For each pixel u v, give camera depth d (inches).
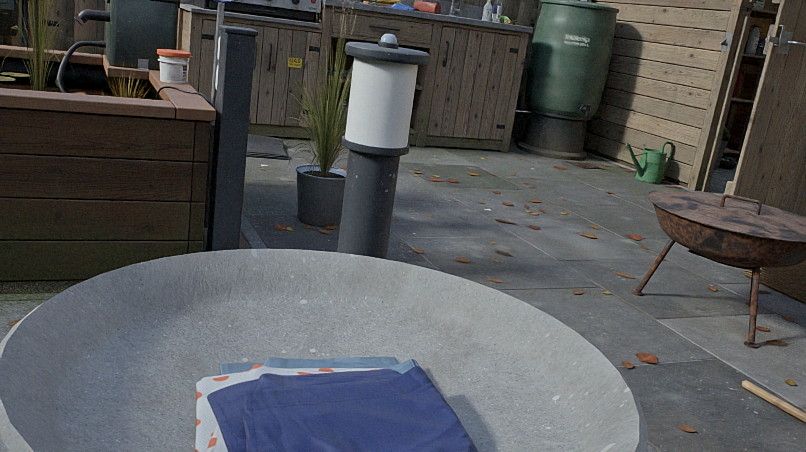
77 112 85.23
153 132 88.38
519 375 25.78
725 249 97.39
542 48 219.64
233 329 26.92
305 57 191.36
